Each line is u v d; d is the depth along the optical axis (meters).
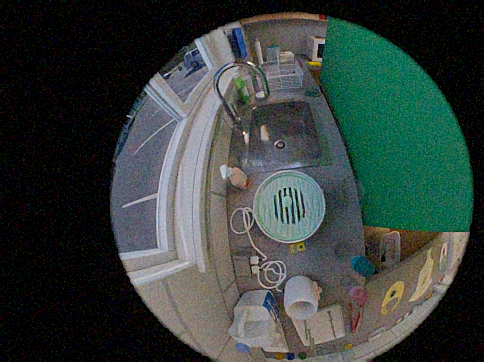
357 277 0.384
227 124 0.488
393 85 0.164
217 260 0.325
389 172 0.298
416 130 0.160
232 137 0.524
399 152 0.241
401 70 0.104
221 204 0.422
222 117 0.433
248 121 0.541
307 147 0.692
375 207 0.389
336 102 0.564
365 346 0.226
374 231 1.275
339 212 0.443
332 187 0.464
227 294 0.306
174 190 0.268
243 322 0.199
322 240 0.423
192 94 0.282
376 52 0.131
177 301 0.113
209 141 0.312
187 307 0.129
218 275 0.304
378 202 0.369
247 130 0.527
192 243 0.238
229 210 0.449
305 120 0.701
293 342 0.304
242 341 0.142
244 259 0.344
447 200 0.103
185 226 0.247
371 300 0.350
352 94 0.385
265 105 0.576
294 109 0.635
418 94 0.104
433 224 0.140
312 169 0.481
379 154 0.333
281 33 0.500
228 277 0.354
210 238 0.320
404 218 0.243
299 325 0.334
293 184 0.394
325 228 0.432
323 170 0.479
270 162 0.673
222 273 0.328
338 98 0.525
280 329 0.327
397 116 0.206
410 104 0.144
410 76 0.092
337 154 0.495
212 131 0.324
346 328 0.317
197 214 0.255
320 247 0.417
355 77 0.310
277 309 0.336
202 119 0.328
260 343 0.157
